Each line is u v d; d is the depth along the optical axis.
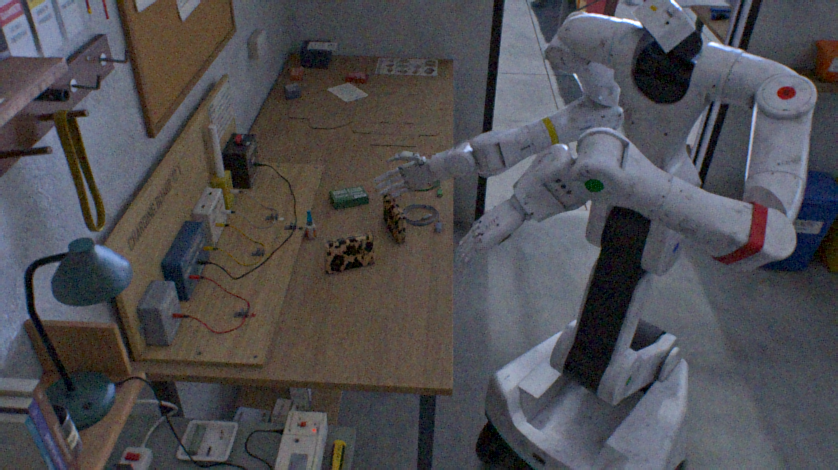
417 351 1.463
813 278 3.034
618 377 1.727
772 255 1.065
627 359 1.745
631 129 1.428
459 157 1.692
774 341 2.704
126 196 1.404
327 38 2.832
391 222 1.784
